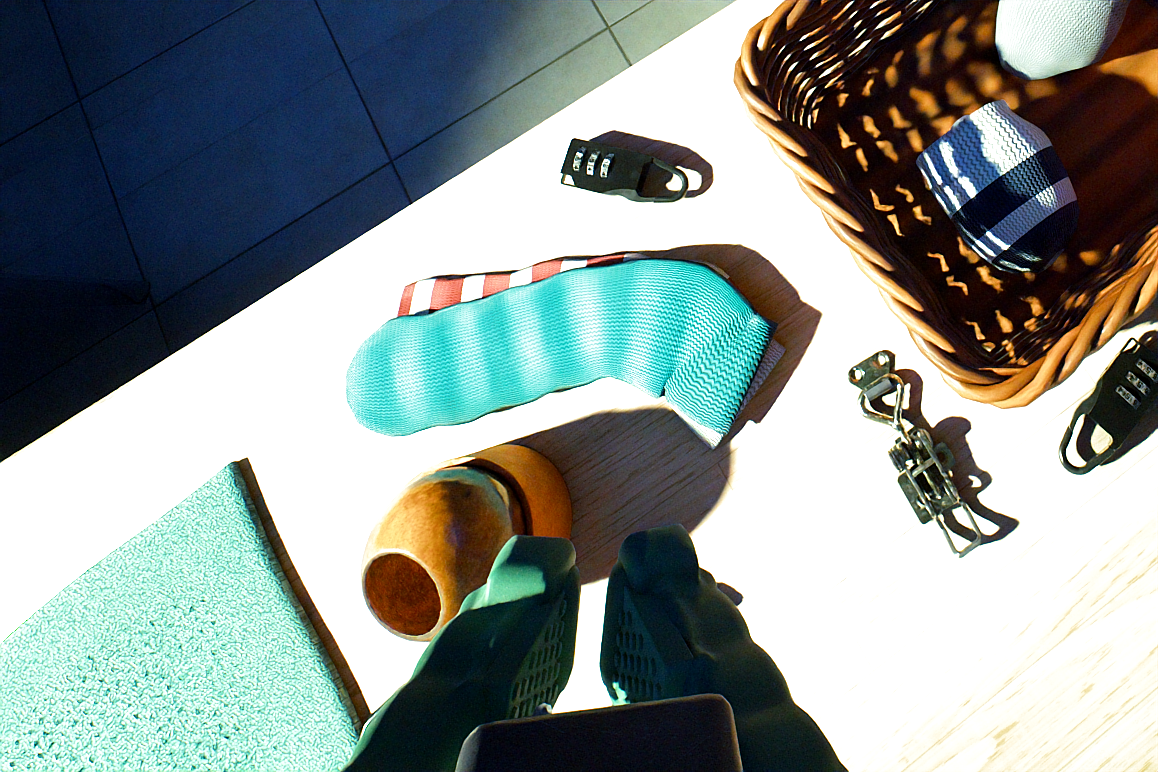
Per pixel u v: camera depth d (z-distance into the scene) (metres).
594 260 0.516
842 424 0.489
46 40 1.558
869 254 0.403
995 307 0.500
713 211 0.530
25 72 1.540
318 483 0.488
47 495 0.490
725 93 0.553
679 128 0.547
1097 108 0.534
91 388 1.364
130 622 0.465
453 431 0.494
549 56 1.518
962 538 0.469
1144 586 0.459
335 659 0.460
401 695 0.158
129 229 1.443
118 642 0.462
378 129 1.485
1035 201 0.459
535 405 0.497
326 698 0.450
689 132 0.546
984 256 0.474
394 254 0.527
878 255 0.403
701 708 0.112
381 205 1.443
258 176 1.465
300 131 1.488
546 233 0.529
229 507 0.481
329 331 0.514
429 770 0.144
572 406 0.497
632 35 1.525
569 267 0.512
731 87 0.554
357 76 1.517
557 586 0.188
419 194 1.446
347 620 0.466
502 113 1.487
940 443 0.482
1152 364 0.481
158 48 1.546
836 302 0.510
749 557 0.469
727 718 0.111
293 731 0.446
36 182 1.474
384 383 0.486
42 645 0.462
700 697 0.114
